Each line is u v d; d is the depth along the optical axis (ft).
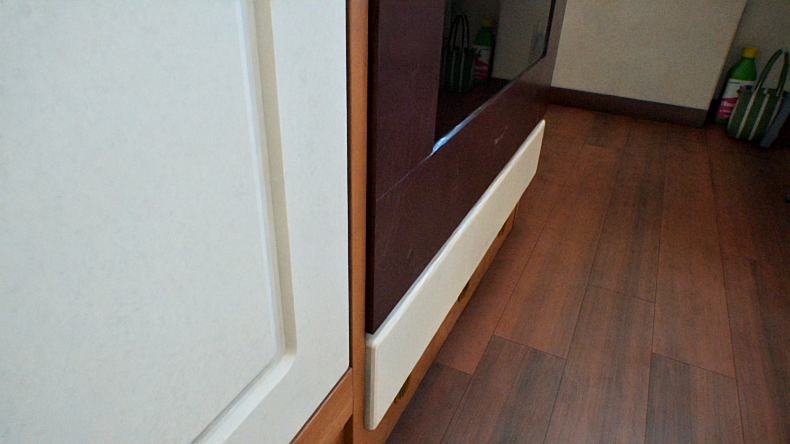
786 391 2.049
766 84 4.874
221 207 0.652
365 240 1.080
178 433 0.688
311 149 0.805
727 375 2.112
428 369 2.072
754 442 1.834
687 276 2.720
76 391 0.525
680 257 2.879
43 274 0.462
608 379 2.066
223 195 0.650
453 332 2.268
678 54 4.685
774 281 2.713
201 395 0.712
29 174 0.429
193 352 0.674
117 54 0.473
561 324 2.344
